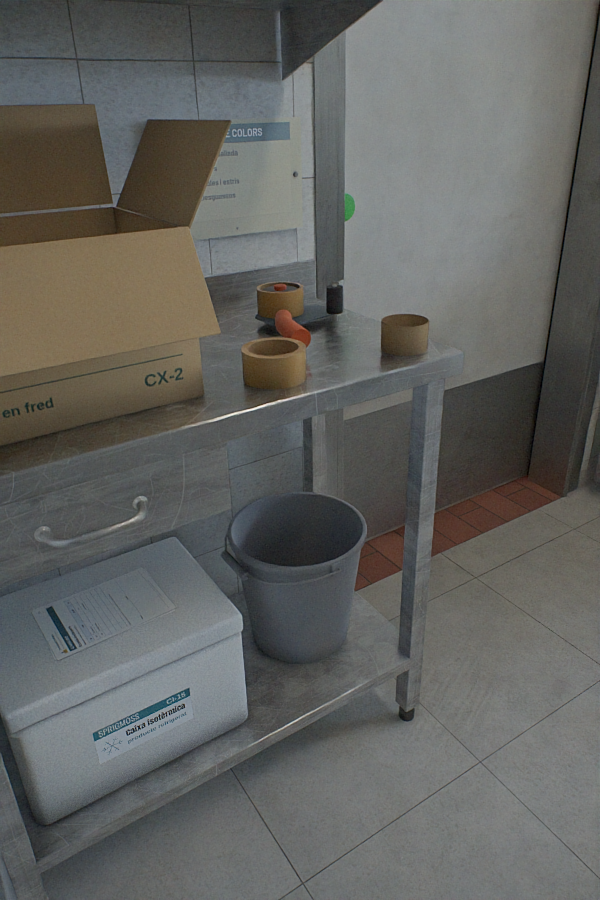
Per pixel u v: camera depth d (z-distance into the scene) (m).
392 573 2.006
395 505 2.142
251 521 1.468
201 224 1.250
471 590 1.928
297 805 1.348
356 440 1.937
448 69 1.633
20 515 0.819
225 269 1.328
